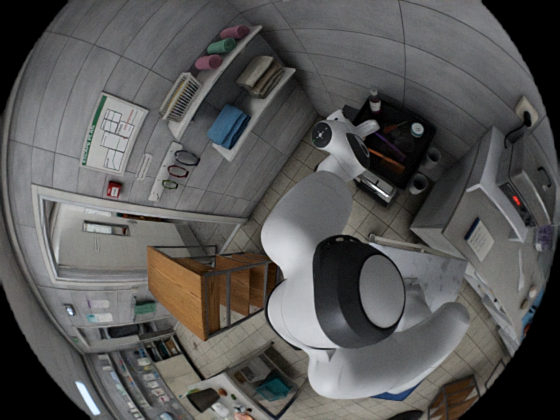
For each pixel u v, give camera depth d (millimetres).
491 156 250
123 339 1717
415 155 554
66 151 440
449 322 145
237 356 1817
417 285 433
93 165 619
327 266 140
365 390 95
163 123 837
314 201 222
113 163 719
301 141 1821
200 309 881
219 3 519
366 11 306
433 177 1024
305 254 184
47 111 224
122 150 726
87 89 382
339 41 564
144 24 378
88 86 378
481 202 338
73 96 333
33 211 299
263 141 1484
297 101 1433
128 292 1300
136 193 947
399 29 292
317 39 635
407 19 226
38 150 257
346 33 486
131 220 1806
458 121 425
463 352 447
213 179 1369
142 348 1919
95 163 624
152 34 452
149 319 1833
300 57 894
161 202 1136
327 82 1019
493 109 193
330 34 548
